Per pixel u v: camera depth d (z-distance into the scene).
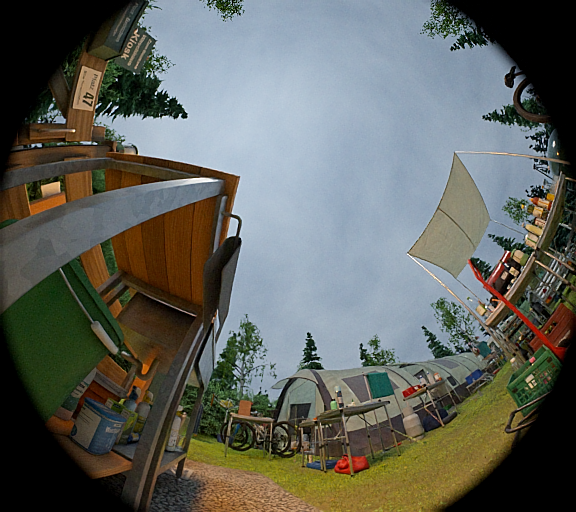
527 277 0.432
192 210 0.429
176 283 0.567
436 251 1.702
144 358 0.623
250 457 1.257
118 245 0.480
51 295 0.061
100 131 0.271
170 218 0.438
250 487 0.354
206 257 0.507
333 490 0.305
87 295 0.112
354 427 1.485
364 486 0.275
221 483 0.337
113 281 0.472
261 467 0.804
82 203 0.067
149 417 0.200
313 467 0.793
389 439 1.153
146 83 2.961
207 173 0.381
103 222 0.088
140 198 0.131
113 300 0.486
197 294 0.591
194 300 0.609
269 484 0.425
